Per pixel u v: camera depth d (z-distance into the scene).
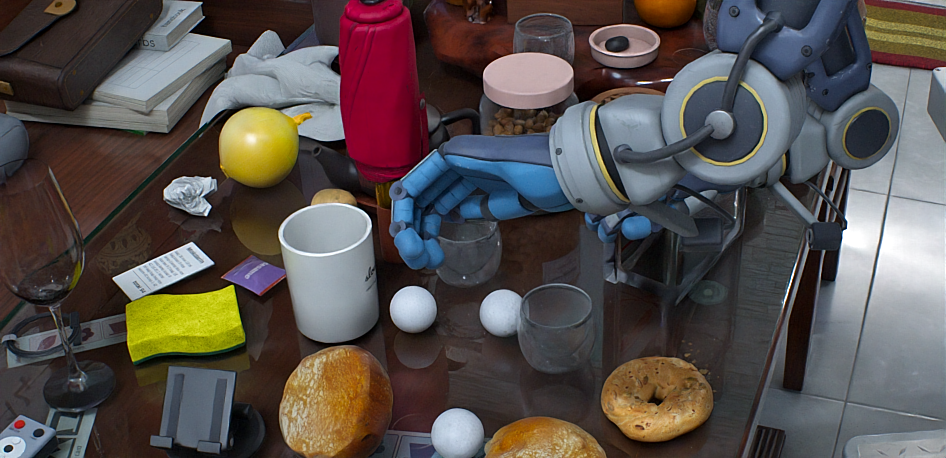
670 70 1.421
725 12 0.650
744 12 0.644
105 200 1.697
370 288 1.144
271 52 1.920
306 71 1.485
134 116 1.831
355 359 1.001
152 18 1.925
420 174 0.765
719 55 0.653
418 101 1.148
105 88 1.838
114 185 1.728
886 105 0.991
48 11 1.829
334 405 0.993
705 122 0.650
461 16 1.557
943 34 2.873
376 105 1.128
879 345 1.972
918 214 2.271
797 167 1.000
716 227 0.760
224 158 1.340
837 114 0.985
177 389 1.018
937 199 2.309
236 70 1.588
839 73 0.973
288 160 1.347
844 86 0.975
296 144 1.358
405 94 1.134
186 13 1.975
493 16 1.553
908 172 2.390
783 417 1.849
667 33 1.497
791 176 1.010
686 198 0.975
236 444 1.039
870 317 2.032
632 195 0.692
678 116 0.666
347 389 0.993
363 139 1.152
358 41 1.098
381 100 1.126
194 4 2.003
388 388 1.008
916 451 1.521
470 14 1.543
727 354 1.138
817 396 1.883
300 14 2.002
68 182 1.741
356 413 0.977
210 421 1.006
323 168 1.315
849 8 0.676
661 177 0.683
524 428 0.969
